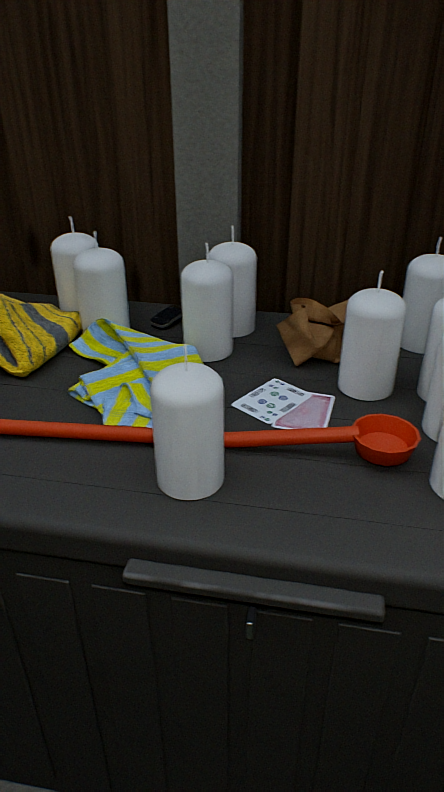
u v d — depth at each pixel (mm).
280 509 605
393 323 714
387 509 606
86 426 690
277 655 644
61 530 590
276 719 708
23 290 1178
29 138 1015
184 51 871
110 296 858
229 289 812
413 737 677
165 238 1070
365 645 609
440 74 855
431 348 735
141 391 754
